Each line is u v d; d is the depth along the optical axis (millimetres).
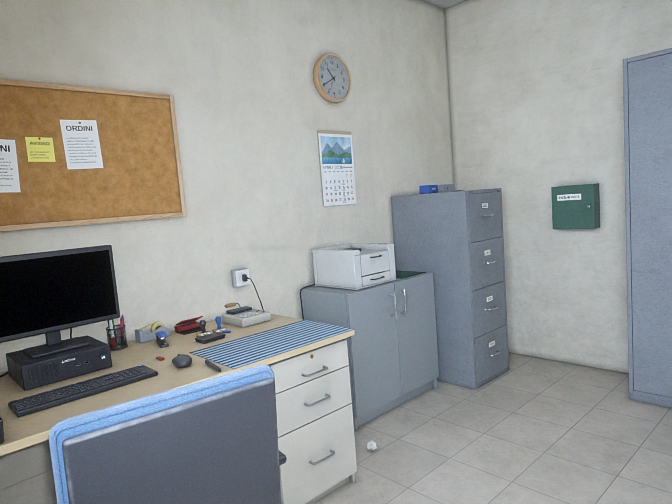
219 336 2224
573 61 3379
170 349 2126
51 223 2088
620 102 3205
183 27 2498
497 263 3466
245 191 2768
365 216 3440
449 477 2305
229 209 2700
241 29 2729
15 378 1830
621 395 3036
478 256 3293
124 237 2319
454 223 3252
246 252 2780
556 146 3531
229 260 2706
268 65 2857
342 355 2234
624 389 3119
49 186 2087
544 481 2216
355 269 2826
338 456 2230
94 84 2215
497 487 2198
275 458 1066
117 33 2279
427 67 3891
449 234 3290
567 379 3349
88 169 2190
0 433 1321
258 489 1050
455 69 4035
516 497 2117
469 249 3216
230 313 2529
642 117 2736
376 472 2395
